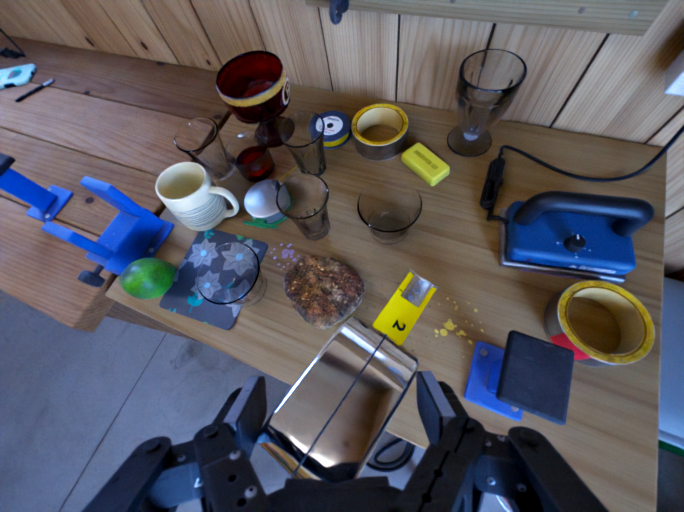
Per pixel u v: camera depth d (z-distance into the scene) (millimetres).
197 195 492
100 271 512
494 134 571
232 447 105
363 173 575
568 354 302
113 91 792
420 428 395
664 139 508
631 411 373
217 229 568
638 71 441
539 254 421
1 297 1653
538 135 557
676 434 612
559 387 291
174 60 804
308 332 466
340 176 580
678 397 627
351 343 153
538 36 452
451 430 108
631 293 427
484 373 406
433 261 485
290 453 127
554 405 286
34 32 940
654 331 368
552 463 92
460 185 536
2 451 1317
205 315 496
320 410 136
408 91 616
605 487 347
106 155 694
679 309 692
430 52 532
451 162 559
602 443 364
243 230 559
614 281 427
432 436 128
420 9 455
